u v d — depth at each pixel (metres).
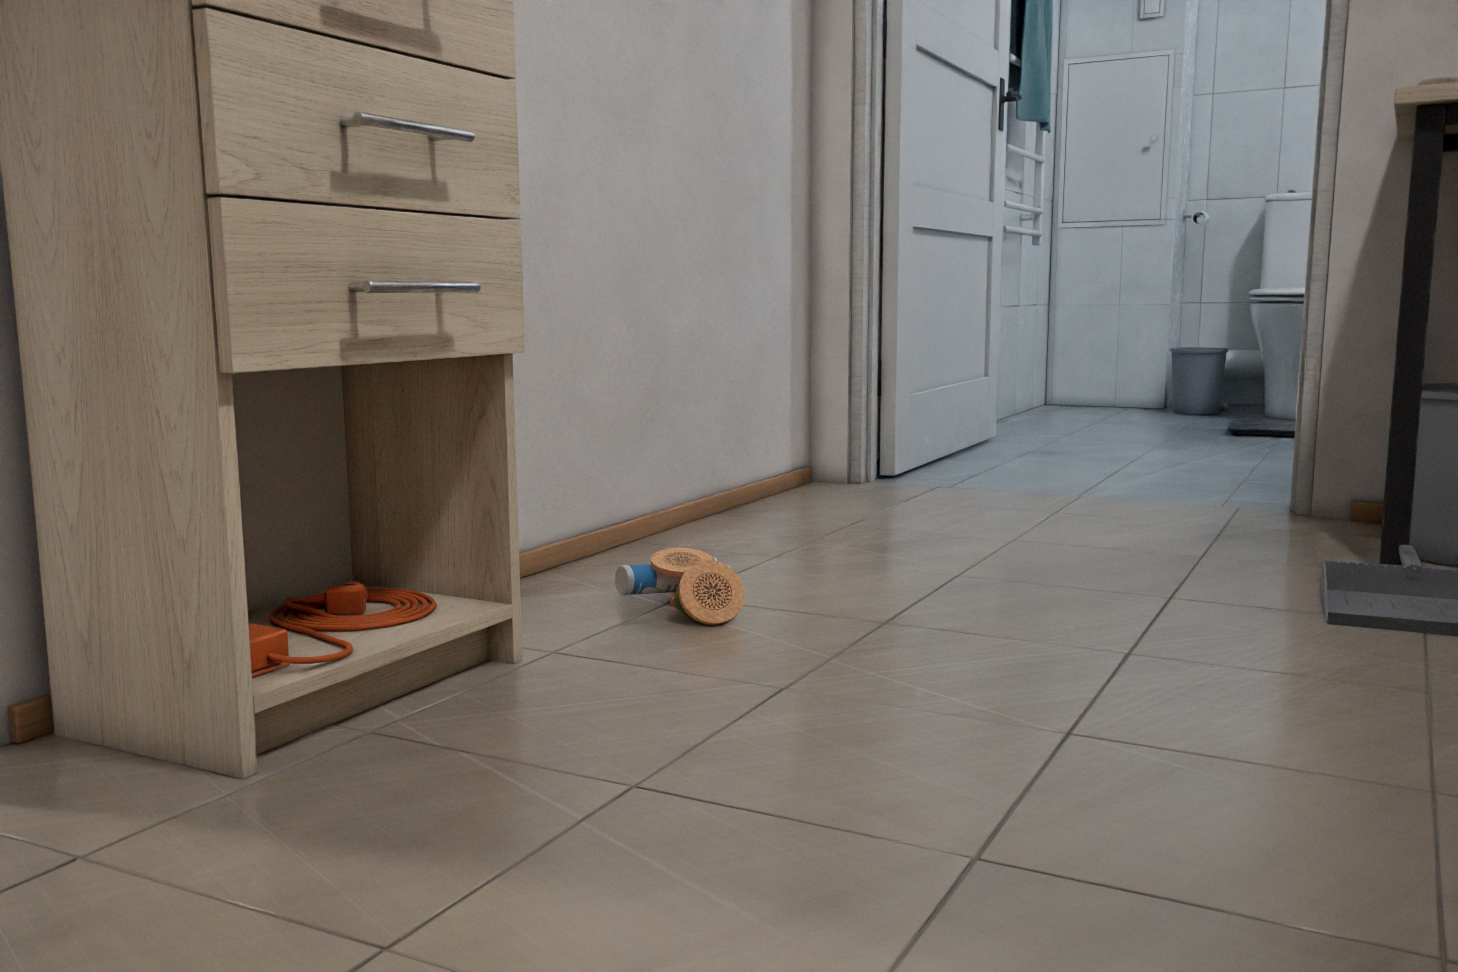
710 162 2.559
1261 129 4.894
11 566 1.318
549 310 2.109
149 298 1.189
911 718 1.384
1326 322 2.527
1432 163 1.944
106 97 1.177
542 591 1.977
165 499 1.218
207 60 1.113
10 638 1.323
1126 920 0.943
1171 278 4.837
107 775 1.239
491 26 1.441
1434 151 1.941
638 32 2.292
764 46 2.734
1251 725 1.360
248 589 1.547
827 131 2.957
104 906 0.976
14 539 1.319
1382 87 2.428
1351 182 2.473
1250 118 4.906
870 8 2.905
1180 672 1.548
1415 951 0.903
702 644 1.676
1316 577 2.051
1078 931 0.927
